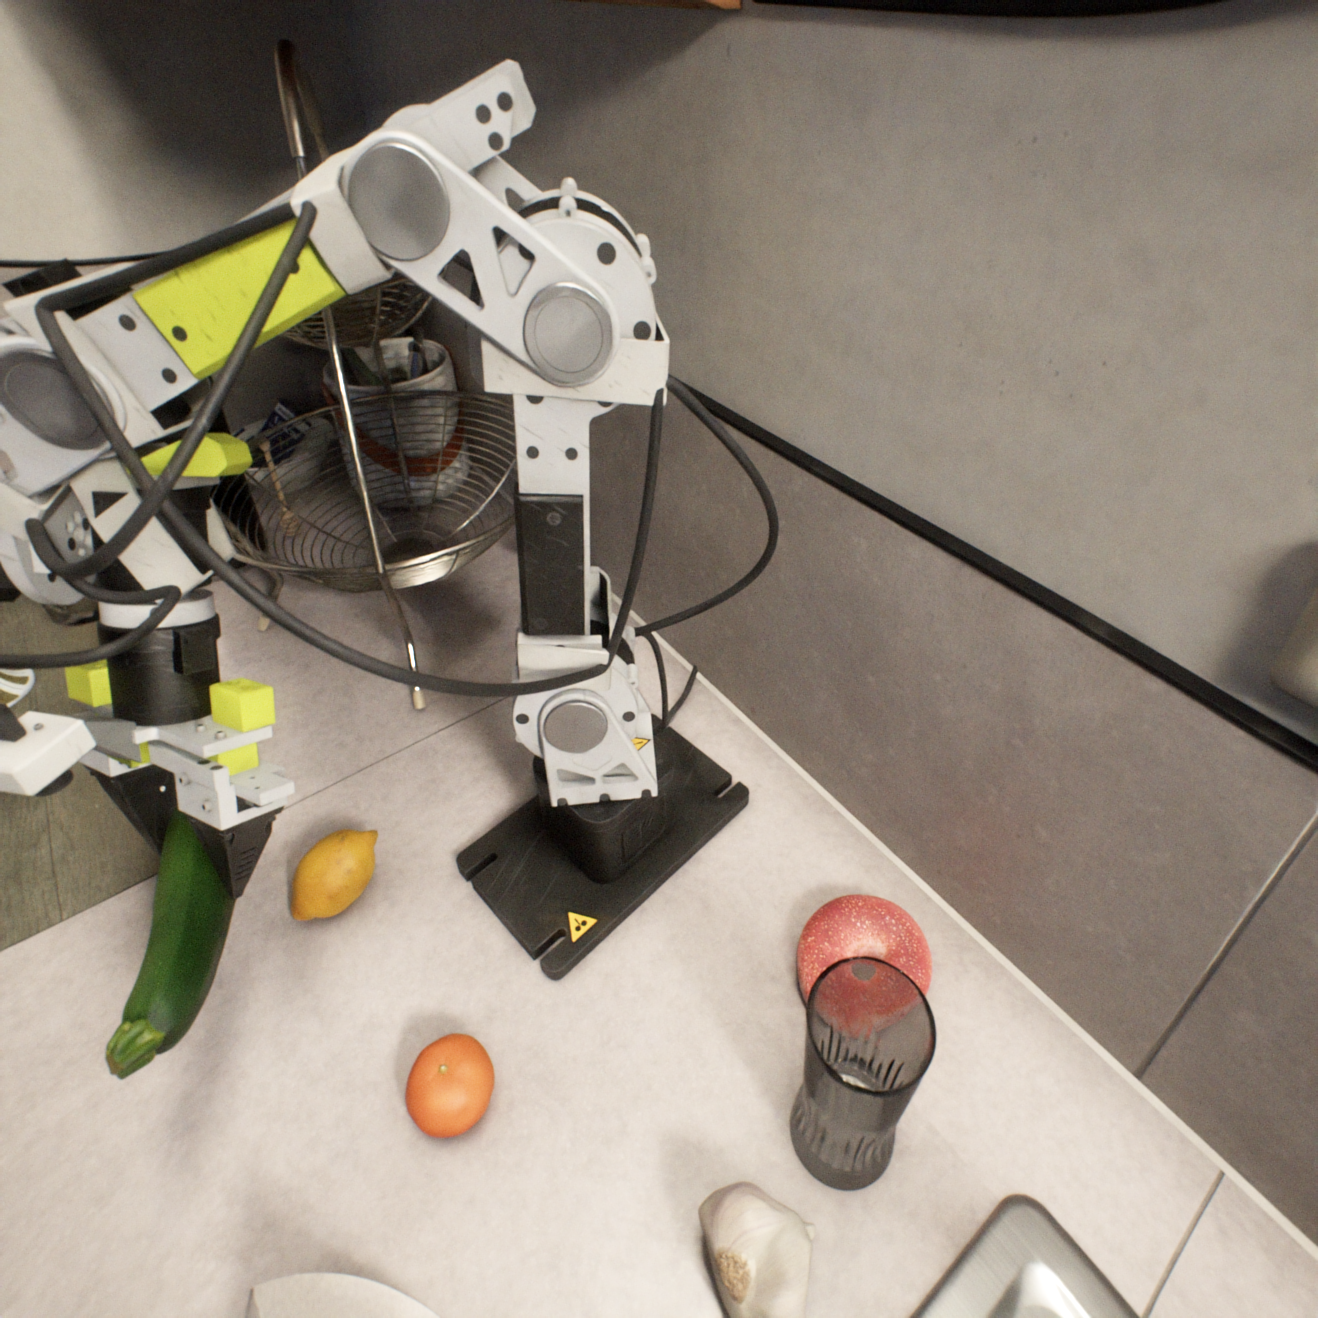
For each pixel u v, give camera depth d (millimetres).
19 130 833
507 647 798
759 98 471
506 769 678
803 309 504
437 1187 447
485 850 605
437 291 347
